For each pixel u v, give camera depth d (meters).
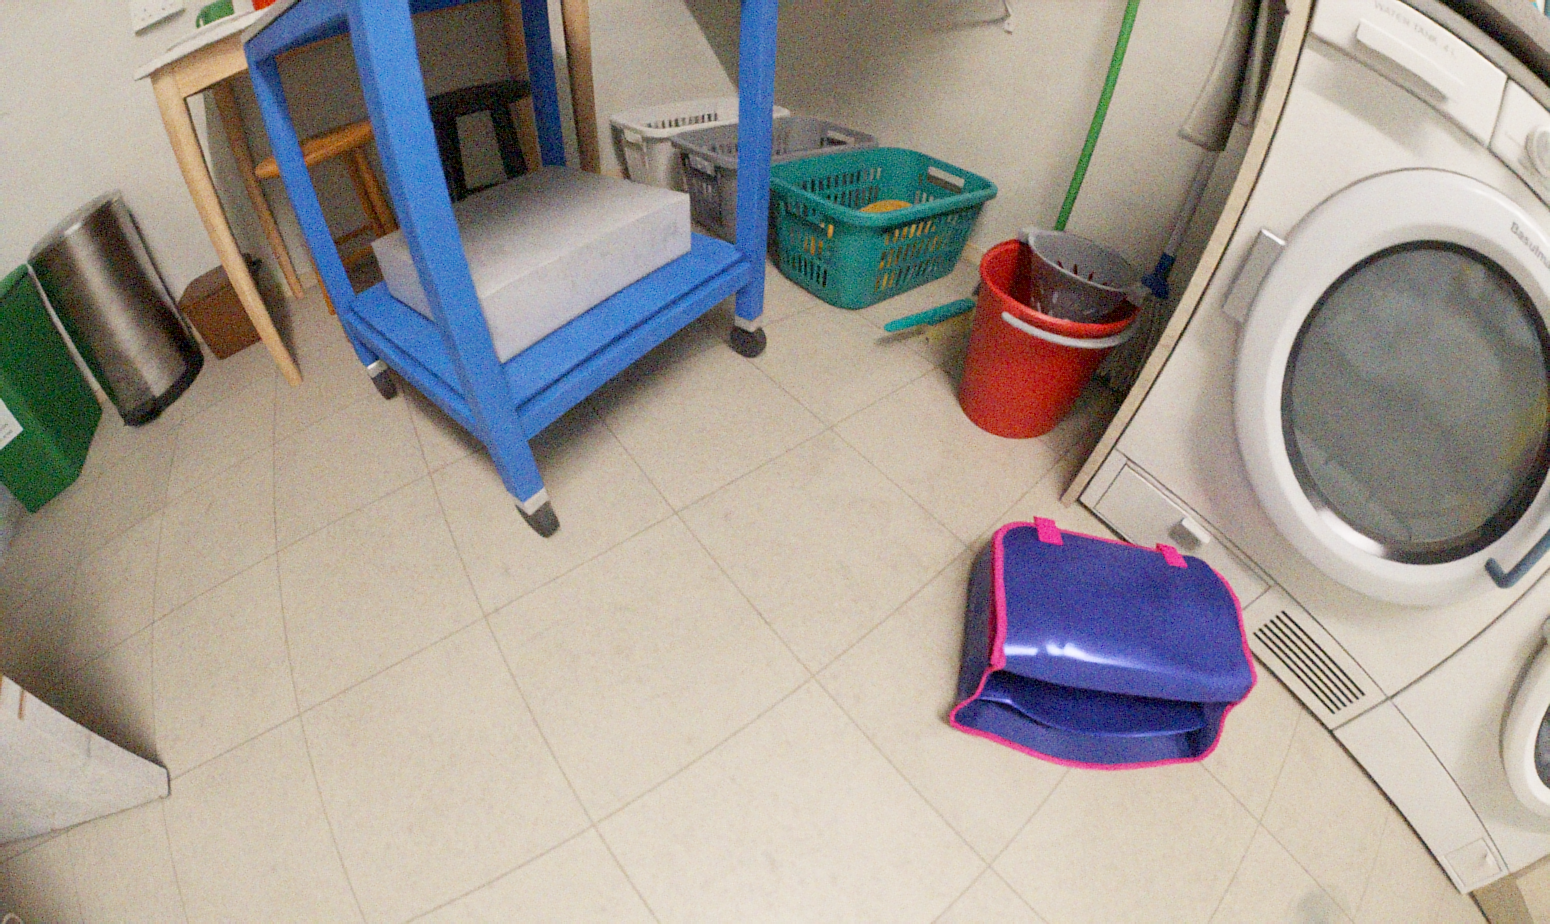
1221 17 0.572
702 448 0.849
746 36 0.608
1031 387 0.779
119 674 0.459
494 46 1.197
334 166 1.124
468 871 0.417
